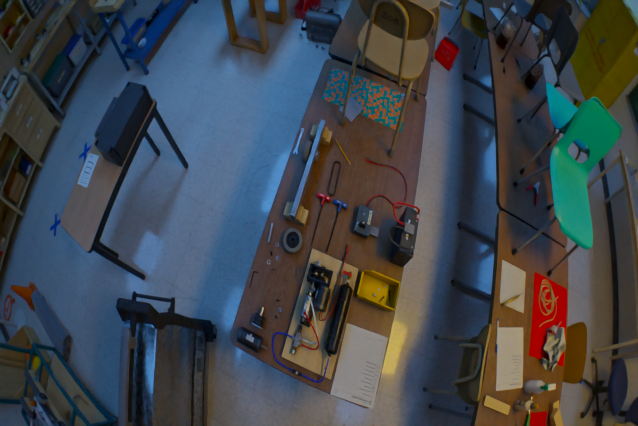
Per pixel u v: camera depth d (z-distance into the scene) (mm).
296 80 2650
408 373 1840
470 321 1946
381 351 1207
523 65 1891
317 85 1678
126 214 2194
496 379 1140
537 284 1288
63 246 2073
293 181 1467
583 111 864
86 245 1332
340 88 1672
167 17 2804
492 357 1177
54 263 2010
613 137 809
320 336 1212
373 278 1311
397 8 862
